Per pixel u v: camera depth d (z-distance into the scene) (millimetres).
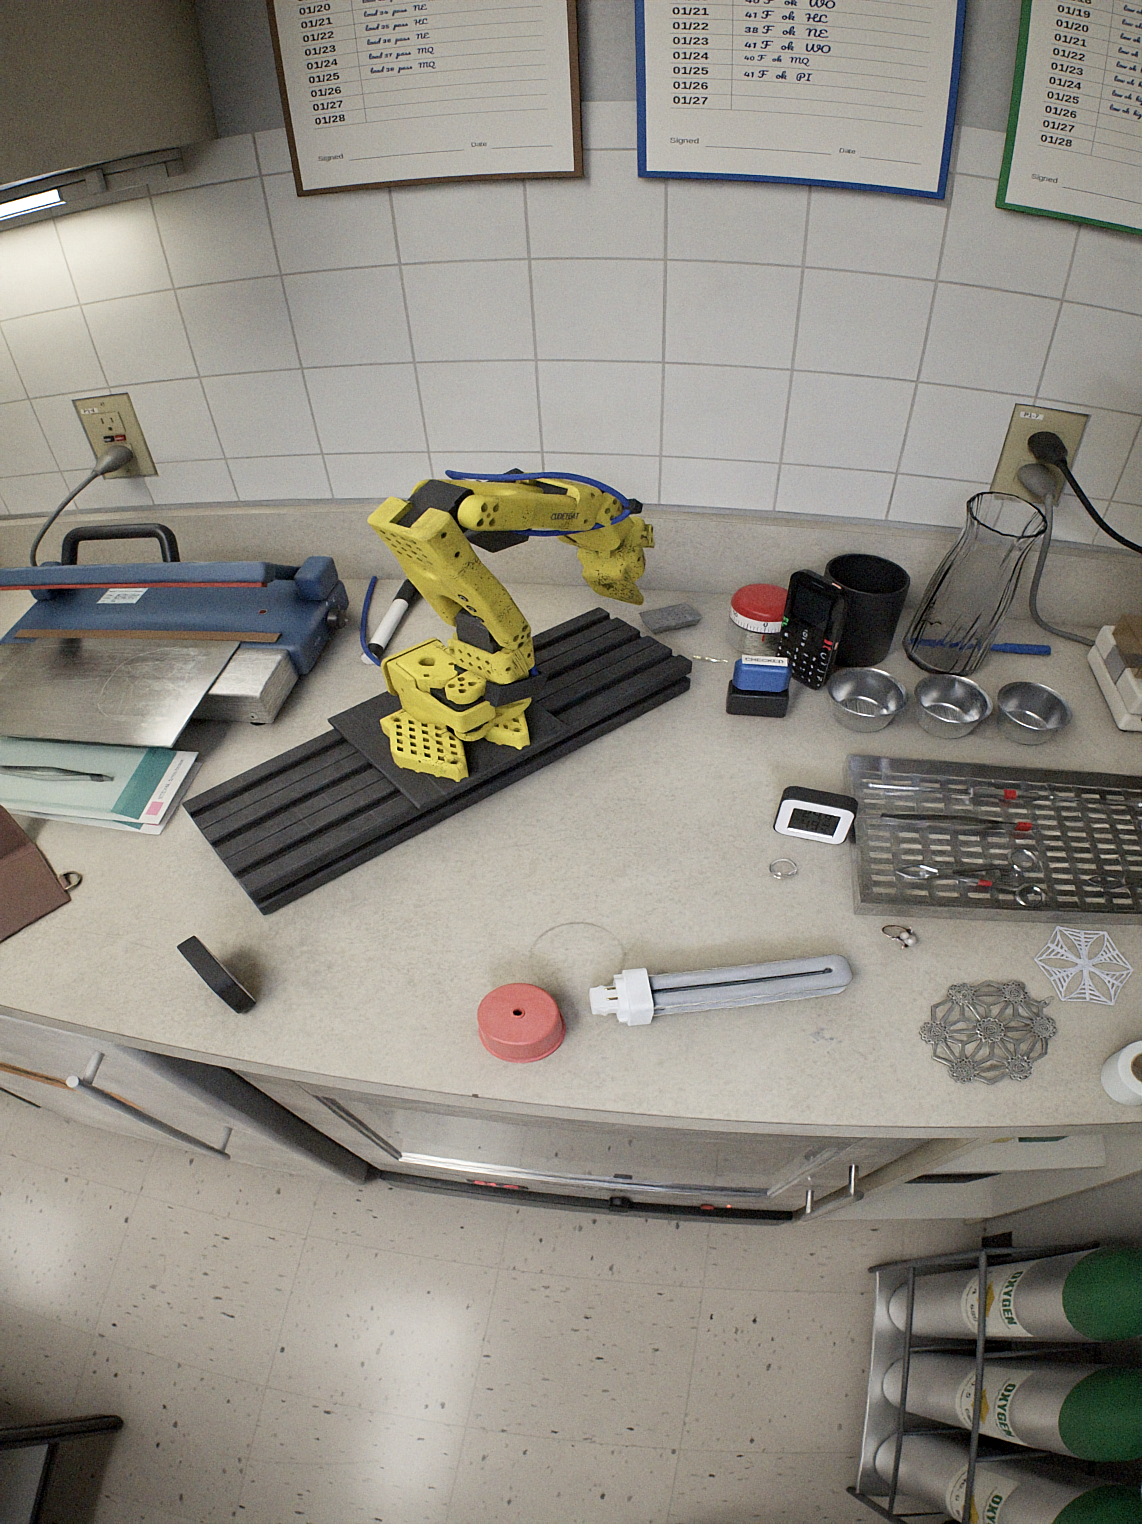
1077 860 601
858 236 547
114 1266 1095
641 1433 916
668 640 810
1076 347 586
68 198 494
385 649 815
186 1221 1166
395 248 603
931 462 713
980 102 432
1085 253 513
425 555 472
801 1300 1061
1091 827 624
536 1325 1053
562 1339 1035
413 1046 520
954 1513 564
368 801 622
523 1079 502
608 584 660
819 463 735
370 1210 1195
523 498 490
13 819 628
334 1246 1147
